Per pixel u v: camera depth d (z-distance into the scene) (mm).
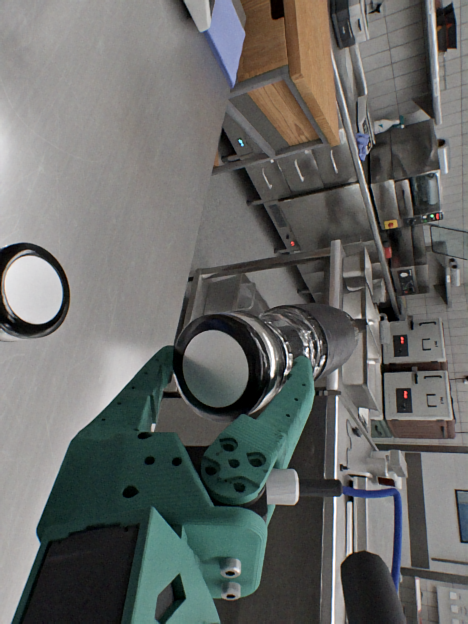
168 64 690
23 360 398
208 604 113
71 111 485
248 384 178
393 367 4139
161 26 682
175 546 106
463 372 4390
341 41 2338
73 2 506
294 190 3084
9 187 402
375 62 2899
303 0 1273
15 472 379
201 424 1705
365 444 1931
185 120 723
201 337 189
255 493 123
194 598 107
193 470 126
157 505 116
